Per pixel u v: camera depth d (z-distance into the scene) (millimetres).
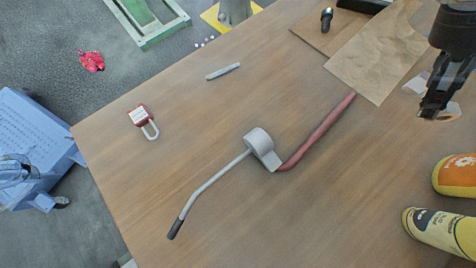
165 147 345
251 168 329
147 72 1447
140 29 1514
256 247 287
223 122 361
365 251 283
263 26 446
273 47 423
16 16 1680
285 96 379
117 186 322
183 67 407
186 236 294
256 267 278
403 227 294
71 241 1051
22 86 1418
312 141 326
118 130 358
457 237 219
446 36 196
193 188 319
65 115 1327
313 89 383
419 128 351
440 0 179
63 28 1621
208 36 1566
